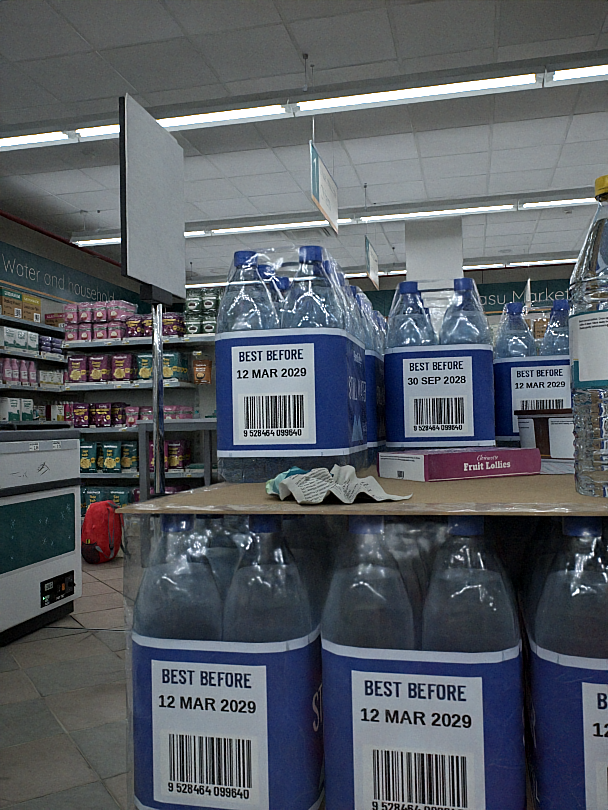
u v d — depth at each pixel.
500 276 10.812
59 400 8.739
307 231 8.703
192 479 6.103
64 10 4.043
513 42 4.491
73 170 6.540
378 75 4.877
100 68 4.700
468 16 4.192
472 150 6.270
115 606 3.510
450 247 7.627
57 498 3.222
